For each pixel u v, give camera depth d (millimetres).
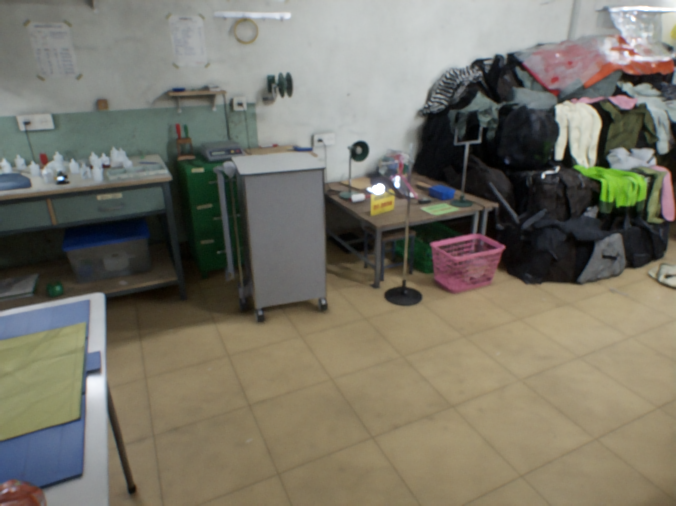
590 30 4294
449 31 3753
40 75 2699
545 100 3645
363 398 2069
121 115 2954
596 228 3006
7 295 2570
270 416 1972
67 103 2806
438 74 3852
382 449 1804
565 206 3040
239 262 2649
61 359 1126
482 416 1961
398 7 3494
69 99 2803
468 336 2507
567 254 3029
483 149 3408
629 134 3608
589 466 1723
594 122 3443
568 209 3056
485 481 1667
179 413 1993
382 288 3019
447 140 3678
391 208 3083
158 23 2861
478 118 3294
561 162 3561
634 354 2348
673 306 2778
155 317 2713
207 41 3015
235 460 1762
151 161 2921
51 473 827
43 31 2633
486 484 1655
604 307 2775
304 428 1908
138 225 2948
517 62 4041
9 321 1294
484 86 3782
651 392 2089
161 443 1841
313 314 2729
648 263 3299
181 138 3091
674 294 2913
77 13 2671
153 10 2825
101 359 1142
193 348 2427
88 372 1096
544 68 3888
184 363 2311
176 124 3038
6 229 2341
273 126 3406
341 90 3534
